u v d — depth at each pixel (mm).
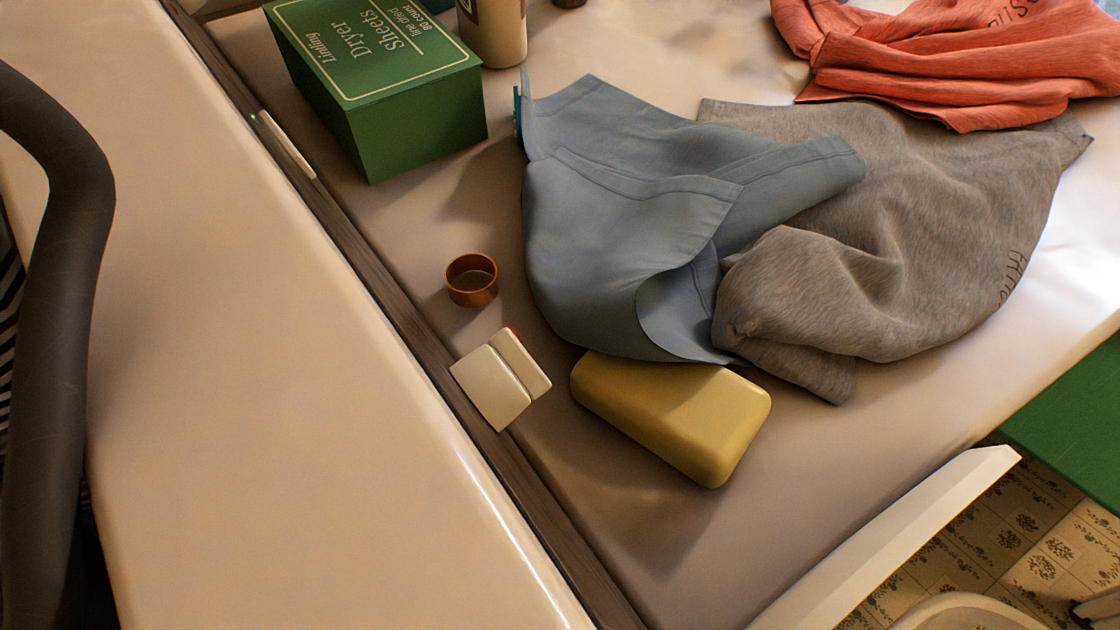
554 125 490
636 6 605
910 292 369
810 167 401
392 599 124
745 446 293
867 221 378
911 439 320
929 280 372
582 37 575
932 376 343
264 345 164
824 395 329
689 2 604
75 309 153
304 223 195
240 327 168
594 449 320
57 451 141
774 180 400
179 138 220
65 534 139
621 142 475
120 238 190
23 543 135
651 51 556
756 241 398
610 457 318
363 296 178
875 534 239
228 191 202
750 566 284
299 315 170
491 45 528
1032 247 380
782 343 336
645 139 471
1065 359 348
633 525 296
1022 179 400
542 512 186
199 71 249
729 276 343
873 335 330
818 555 287
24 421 141
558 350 360
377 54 447
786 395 337
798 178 396
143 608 126
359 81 427
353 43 457
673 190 412
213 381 158
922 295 366
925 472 311
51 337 148
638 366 315
